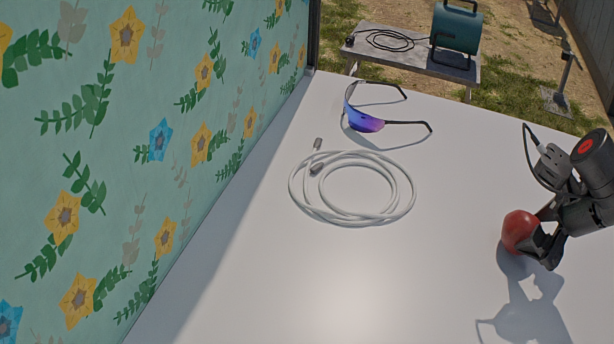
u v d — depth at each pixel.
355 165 0.778
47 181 0.352
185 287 0.592
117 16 0.382
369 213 0.673
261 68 0.757
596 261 0.598
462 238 0.650
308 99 0.934
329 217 0.678
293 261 0.626
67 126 0.361
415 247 0.640
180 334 0.538
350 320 0.553
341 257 0.630
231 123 0.697
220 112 0.649
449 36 1.861
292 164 0.780
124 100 0.429
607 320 0.513
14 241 0.326
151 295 0.578
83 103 0.373
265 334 0.540
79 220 0.405
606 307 0.530
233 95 0.677
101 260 0.454
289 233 0.664
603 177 0.415
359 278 0.602
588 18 3.272
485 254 0.625
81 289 0.428
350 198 0.718
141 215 0.513
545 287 0.571
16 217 0.324
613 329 0.500
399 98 0.943
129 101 0.438
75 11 0.329
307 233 0.664
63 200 0.377
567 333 0.509
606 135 0.410
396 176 0.747
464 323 0.540
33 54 0.301
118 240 0.478
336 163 0.781
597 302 0.540
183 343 0.529
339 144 0.821
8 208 0.313
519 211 0.602
